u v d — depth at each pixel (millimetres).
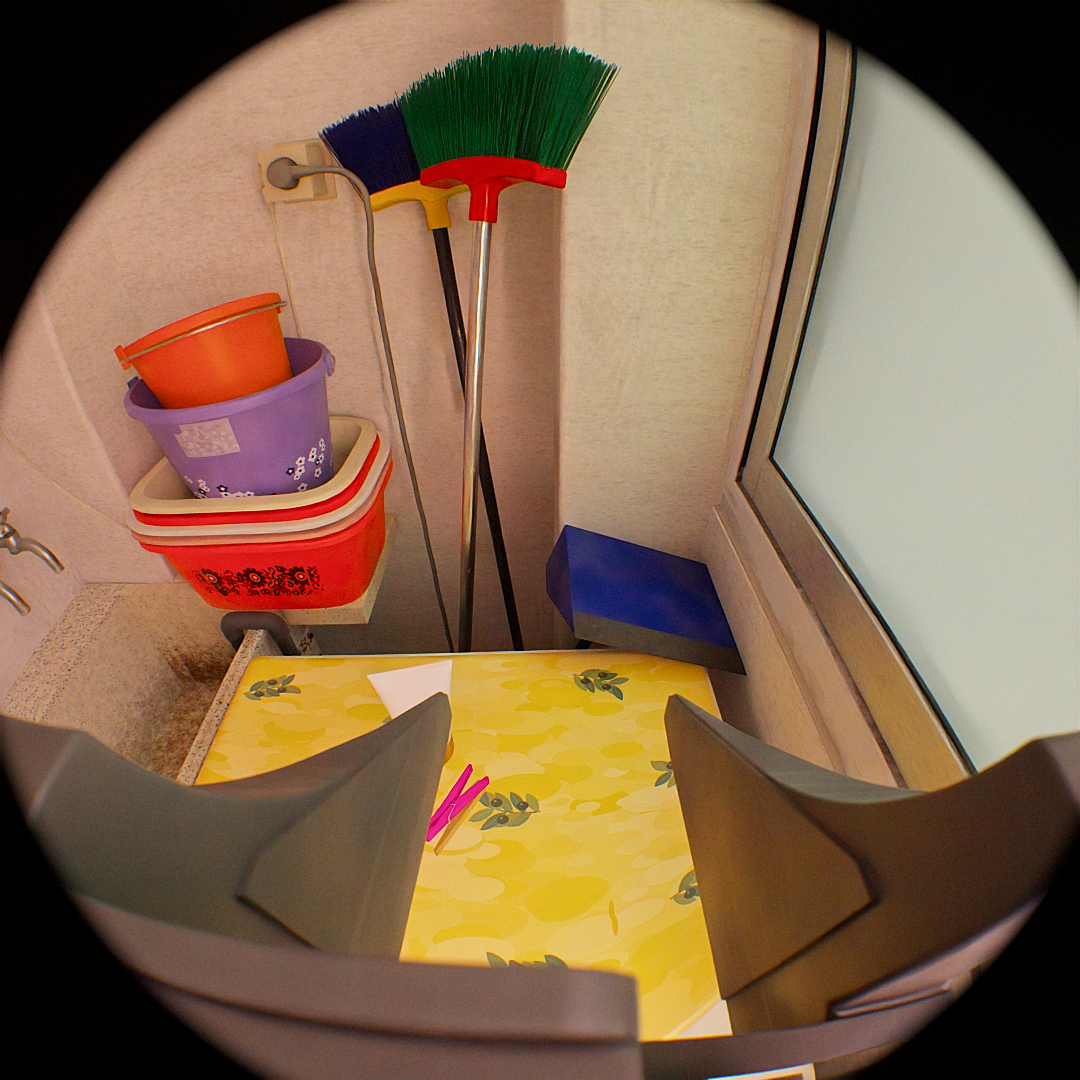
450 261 705
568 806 515
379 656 664
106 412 715
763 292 580
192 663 978
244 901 52
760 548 629
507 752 561
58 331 599
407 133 602
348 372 852
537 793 525
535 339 832
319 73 577
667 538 814
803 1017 63
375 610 1216
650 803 517
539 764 550
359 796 82
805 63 421
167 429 598
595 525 793
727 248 551
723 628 704
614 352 625
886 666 400
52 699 673
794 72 433
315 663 653
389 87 599
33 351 595
